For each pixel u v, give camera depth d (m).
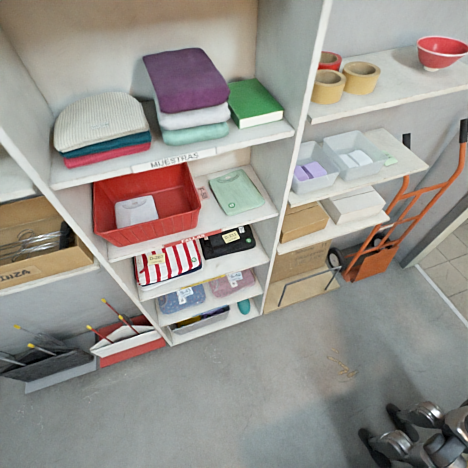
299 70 0.623
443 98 1.253
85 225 0.767
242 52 0.802
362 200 1.326
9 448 1.525
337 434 1.532
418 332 1.857
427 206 1.631
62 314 1.627
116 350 1.774
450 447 0.938
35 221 1.009
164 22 0.687
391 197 1.841
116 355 1.796
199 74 0.622
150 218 0.967
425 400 1.619
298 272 2.071
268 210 0.997
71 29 0.640
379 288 2.057
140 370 1.752
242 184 1.062
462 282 2.070
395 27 0.909
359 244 2.300
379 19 0.870
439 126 1.406
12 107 0.542
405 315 1.929
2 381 1.729
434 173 1.690
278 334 1.870
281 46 0.669
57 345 1.747
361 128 1.228
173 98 0.581
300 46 0.595
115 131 0.608
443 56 0.776
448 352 1.776
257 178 1.101
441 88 0.788
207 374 1.730
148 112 0.781
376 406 1.607
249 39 0.781
